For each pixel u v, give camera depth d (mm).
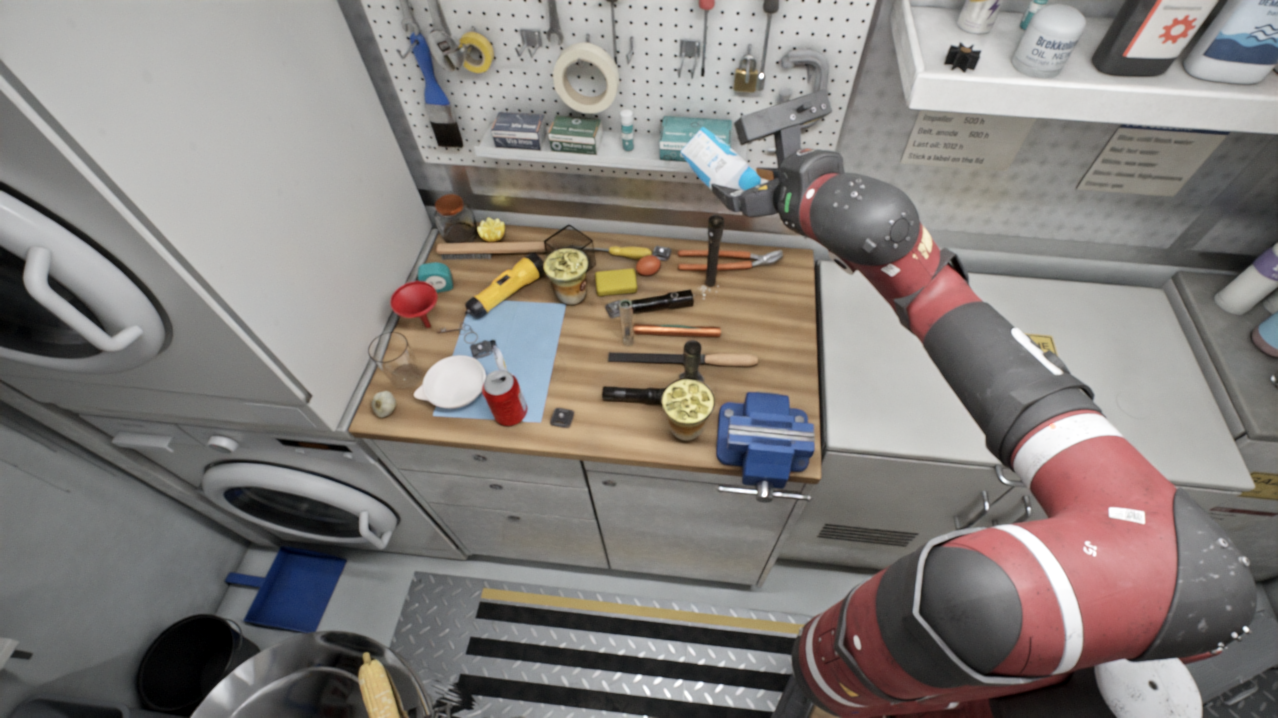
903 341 1272
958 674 420
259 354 922
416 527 1638
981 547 430
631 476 1200
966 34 915
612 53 1057
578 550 1655
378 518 1484
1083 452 497
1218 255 1307
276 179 921
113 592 1471
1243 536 1500
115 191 677
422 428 1139
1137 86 786
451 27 1049
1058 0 936
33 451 1263
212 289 822
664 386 1196
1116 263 1356
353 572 1872
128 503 1488
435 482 1342
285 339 974
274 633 1772
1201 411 1182
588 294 1329
